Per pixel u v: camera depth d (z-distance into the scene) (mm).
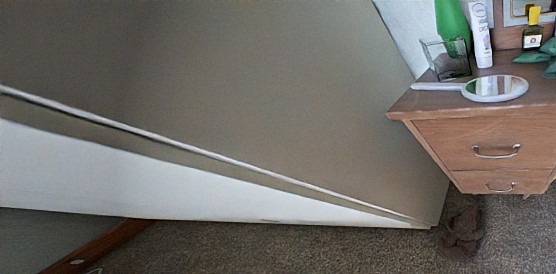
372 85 418
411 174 583
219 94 193
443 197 877
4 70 110
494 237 734
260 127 225
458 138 341
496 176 514
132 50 148
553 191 868
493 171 481
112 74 140
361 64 387
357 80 375
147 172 198
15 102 116
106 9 139
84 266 819
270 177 241
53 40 122
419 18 457
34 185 289
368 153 401
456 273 652
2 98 113
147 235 925
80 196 370
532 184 563
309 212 439
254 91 220
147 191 293
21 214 720
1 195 407
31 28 116
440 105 267
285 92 251
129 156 157
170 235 910
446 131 322
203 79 183
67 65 126
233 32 204
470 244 668
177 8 169
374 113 423
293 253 772
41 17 119
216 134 190
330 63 318
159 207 480
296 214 487
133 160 166
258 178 230
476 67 390
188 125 174
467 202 872
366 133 397
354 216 471
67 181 254
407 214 554
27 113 119
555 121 284
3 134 129
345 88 347
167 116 163
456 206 862
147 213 661
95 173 211
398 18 459
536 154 385
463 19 375
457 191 928
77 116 135
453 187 951
